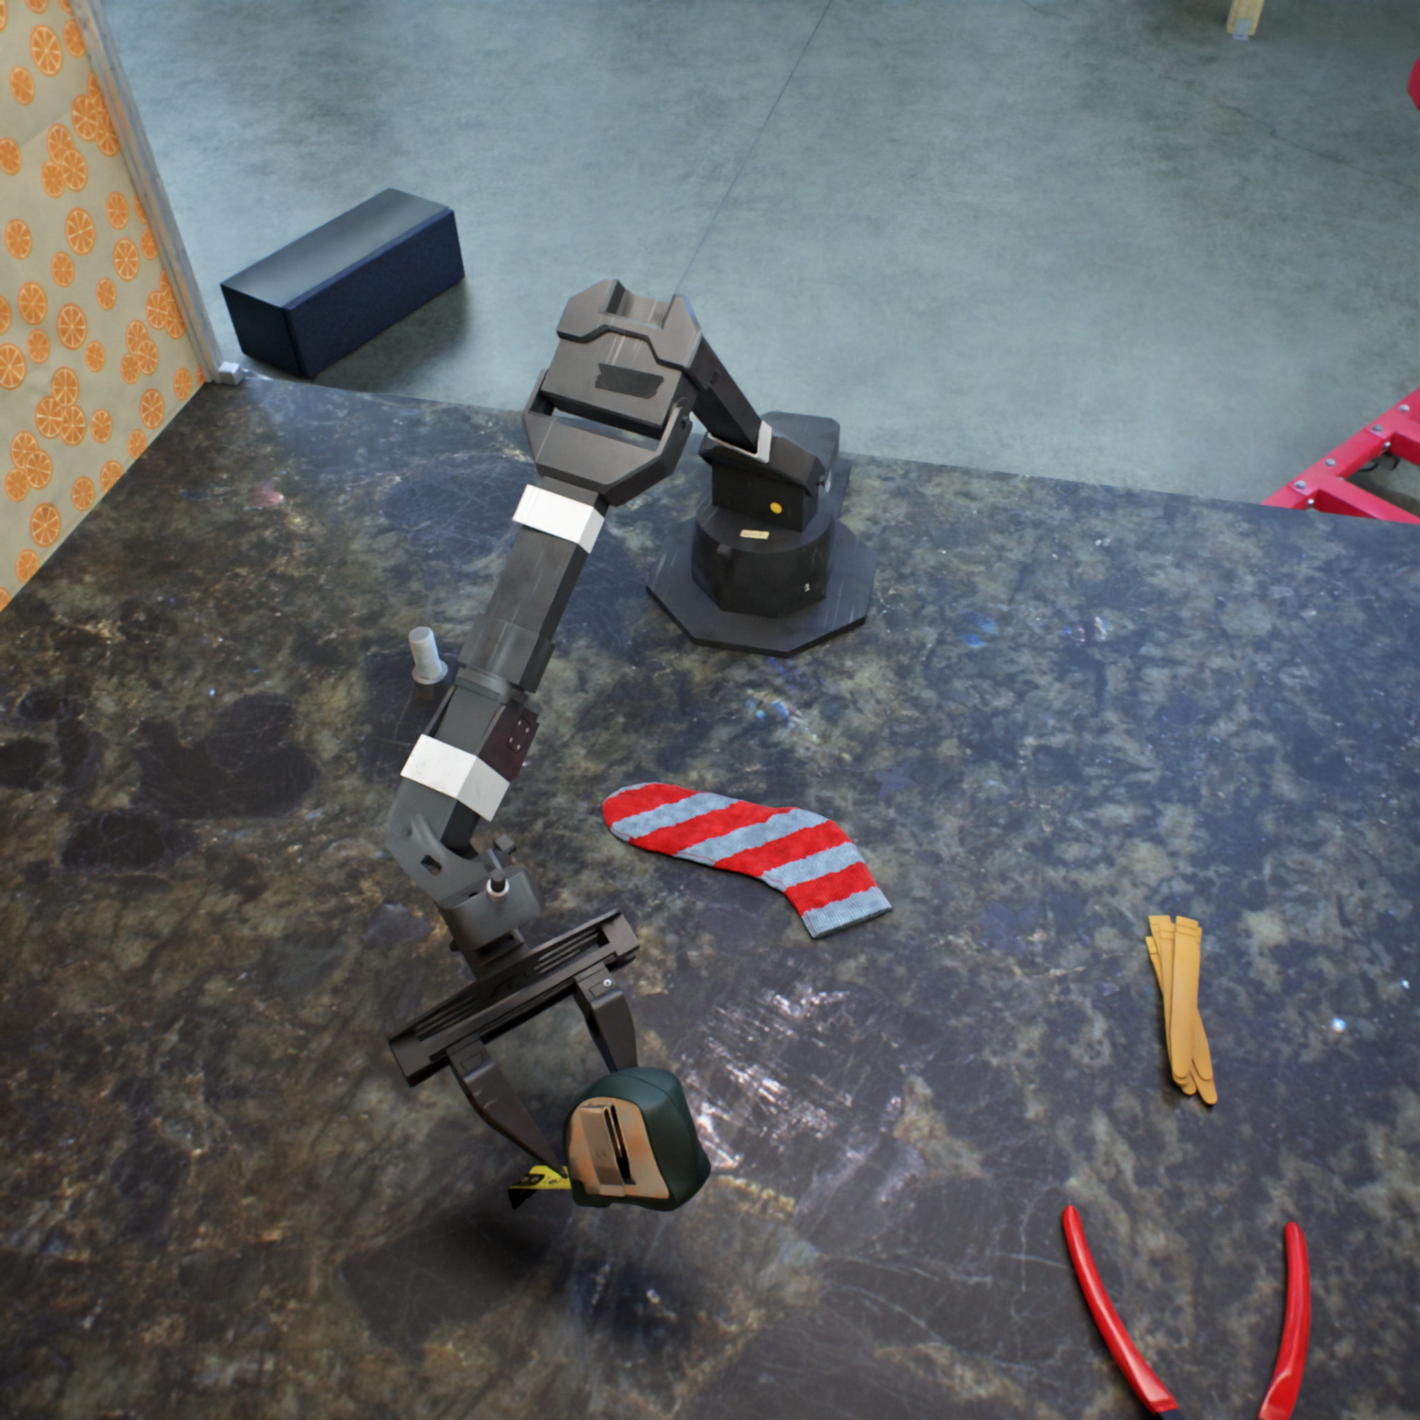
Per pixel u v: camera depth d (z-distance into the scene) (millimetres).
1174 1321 738
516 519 787
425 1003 886
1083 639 1122
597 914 934
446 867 735
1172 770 1020
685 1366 725
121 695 1091
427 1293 754
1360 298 3110
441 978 899
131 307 1276
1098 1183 794
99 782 1025
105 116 1197
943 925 923
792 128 3814
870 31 4333
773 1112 828
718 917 931
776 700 1077
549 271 3250
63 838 987
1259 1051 853
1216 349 2963
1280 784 1008
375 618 1153
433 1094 840
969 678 1092
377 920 933
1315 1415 704
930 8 4473
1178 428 2754
